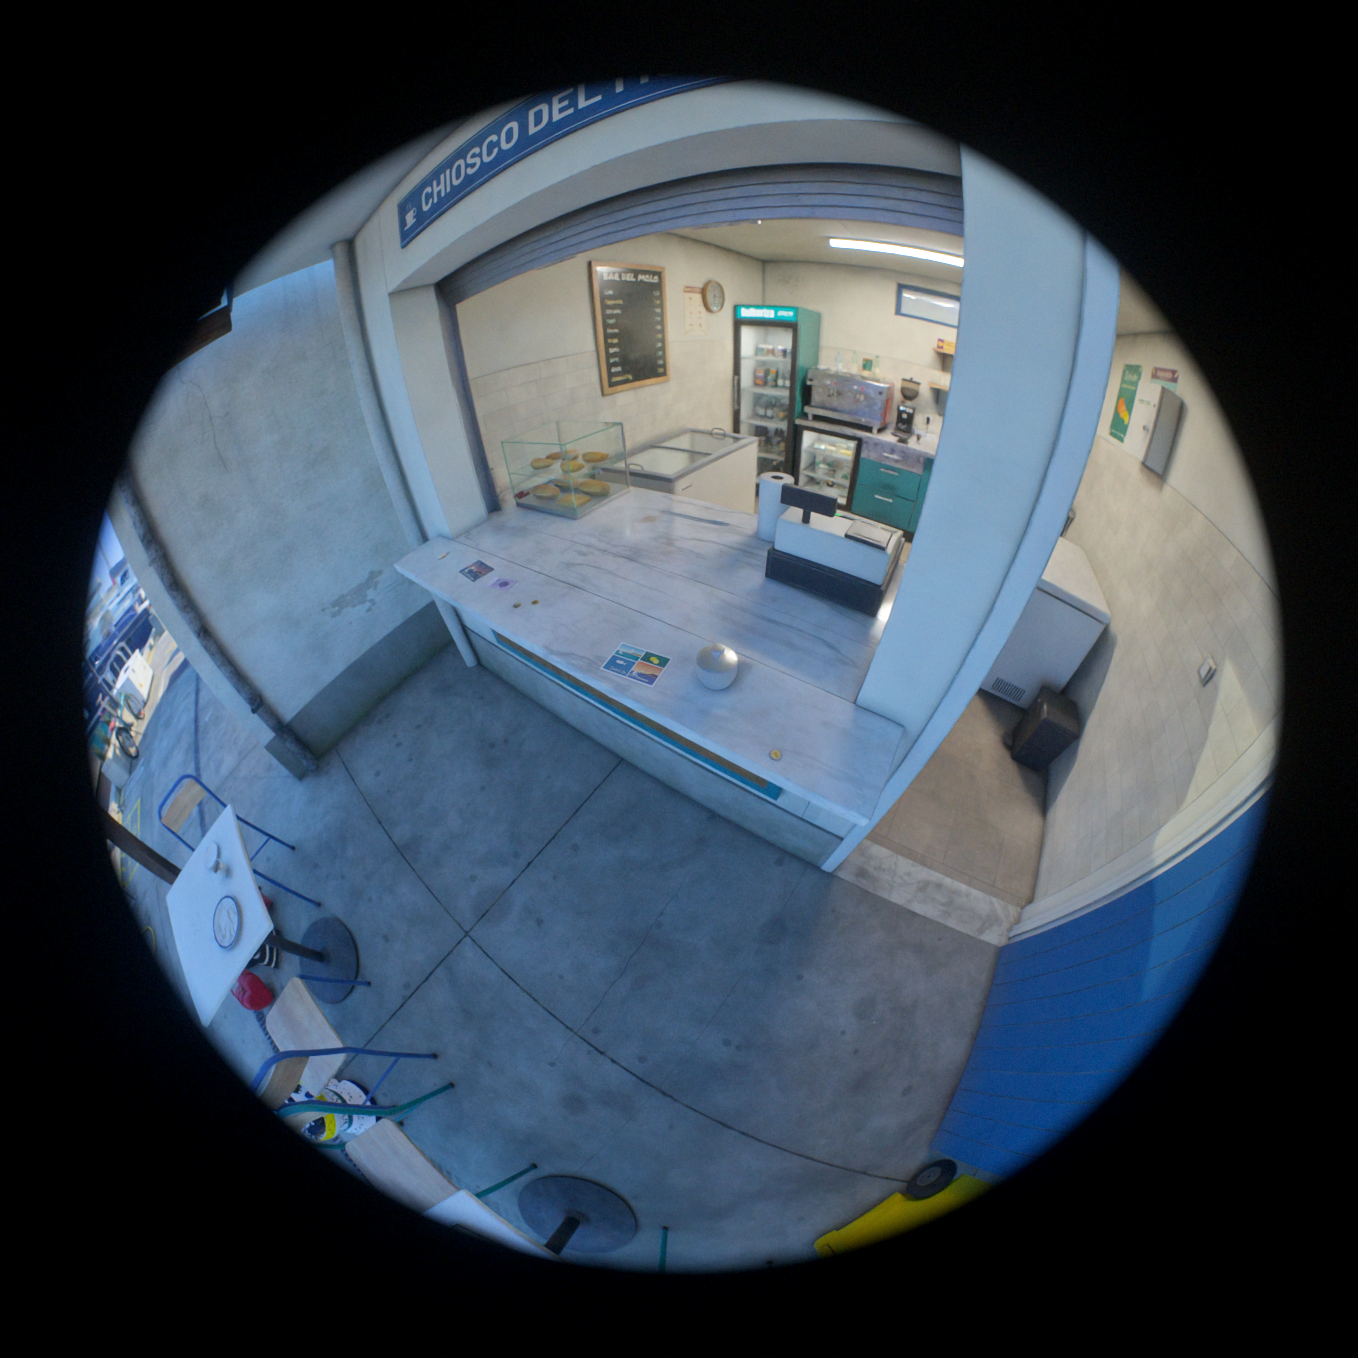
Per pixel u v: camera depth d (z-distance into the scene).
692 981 1.240
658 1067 1.005
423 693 2.258
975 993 1.036
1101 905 0.719
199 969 0.410
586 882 1.519
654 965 1.287
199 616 1.013
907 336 2.465
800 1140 0.750
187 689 2.407
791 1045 1.038
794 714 0.884
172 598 0.813
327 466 1.384
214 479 0.858
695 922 1.402
